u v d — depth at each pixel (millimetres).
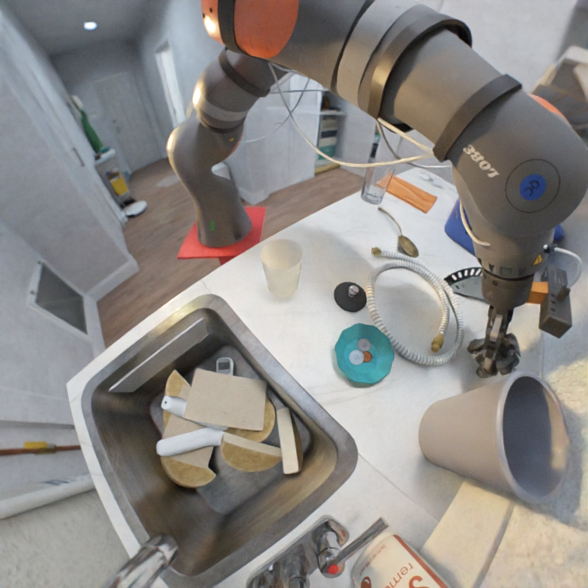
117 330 1226
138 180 2853
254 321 337
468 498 143
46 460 296
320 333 327
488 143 82
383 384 277
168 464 274
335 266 409
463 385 264
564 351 157
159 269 1568
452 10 275
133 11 816
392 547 118
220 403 356
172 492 239
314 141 2056
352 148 2445
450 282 390
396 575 83
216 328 417
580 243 195
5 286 450
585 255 175
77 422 205
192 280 1501
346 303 351
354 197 580
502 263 151
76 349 818
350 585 108
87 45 1051
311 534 148
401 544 118
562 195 63
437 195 667
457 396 202
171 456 289
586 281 159
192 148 410
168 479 260
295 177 2310
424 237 485
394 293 374
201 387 370
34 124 406
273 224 1894
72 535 92
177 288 1456
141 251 1707
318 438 326
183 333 354
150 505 178
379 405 259
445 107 90
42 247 783
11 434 241
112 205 1823
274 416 386
